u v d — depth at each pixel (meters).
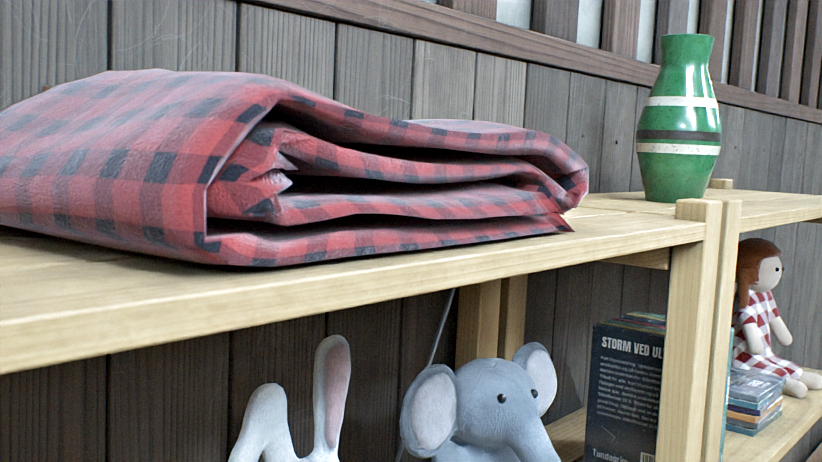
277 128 0.385
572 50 1.161
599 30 1.313
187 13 0.659
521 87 1.075
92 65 0.598
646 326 1.001
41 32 0.566
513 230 0.548
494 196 0.546
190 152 0.345
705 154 1.043
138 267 0.371
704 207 0.781
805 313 2.560
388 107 0.867
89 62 0.596
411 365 0.947
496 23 1.001
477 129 0.553
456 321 1.011
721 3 1.661
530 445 0.721
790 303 2.390
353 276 0.388
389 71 0.862
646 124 1.066
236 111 0.357
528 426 0.727
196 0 0.665
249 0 0.701
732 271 0.860
